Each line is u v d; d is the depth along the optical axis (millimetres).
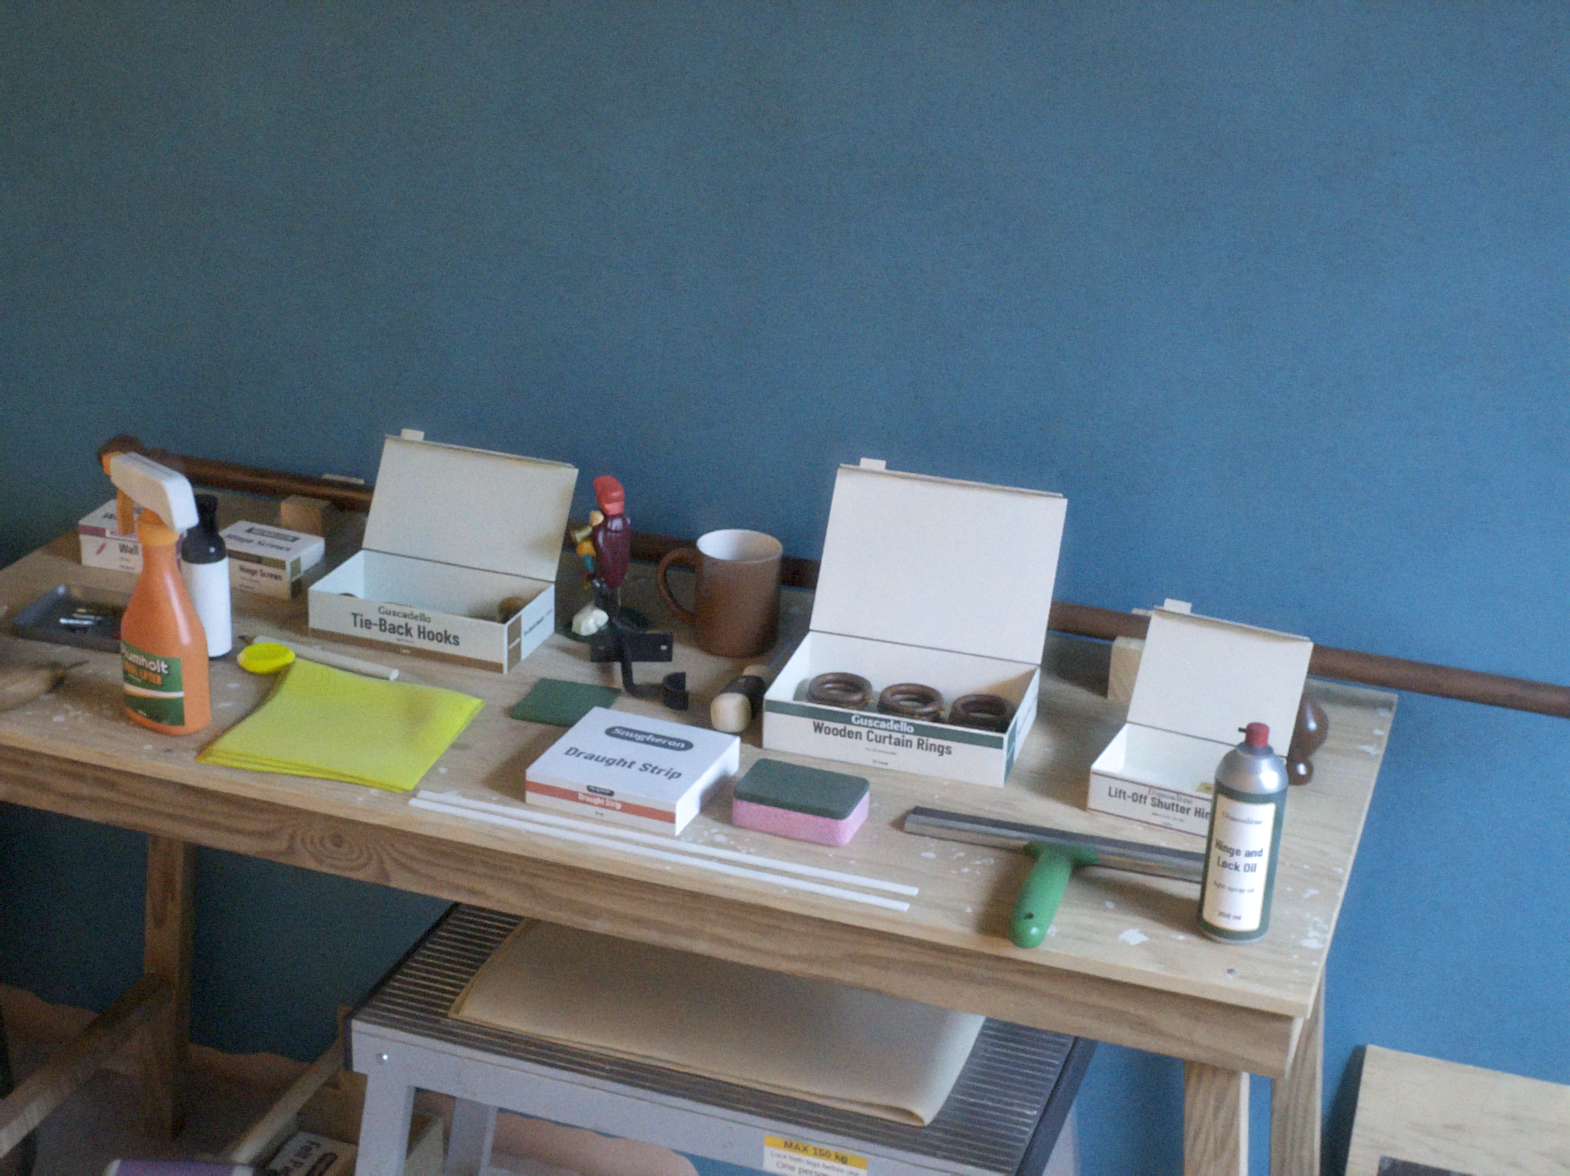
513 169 2379
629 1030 2158
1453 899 2327
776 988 2230
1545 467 2156
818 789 1951
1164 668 2063
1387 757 2299
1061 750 2106
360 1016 2195
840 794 1945
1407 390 2172
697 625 2261
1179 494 2275
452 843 1959
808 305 2329
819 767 2058
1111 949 1807
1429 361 2157
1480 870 2308
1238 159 2149
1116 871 1915
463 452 2313
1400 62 2076
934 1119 2087
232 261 2518
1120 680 2195
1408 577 2231
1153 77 2149
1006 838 1934
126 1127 2865
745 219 2319
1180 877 1901
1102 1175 2563
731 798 2000
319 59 2406
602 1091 2126
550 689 2171
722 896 1882
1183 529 2286
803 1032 2165
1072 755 2098
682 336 2383
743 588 2221
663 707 2151
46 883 2900
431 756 2037
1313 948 1819
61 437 2666
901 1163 2050
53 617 2265
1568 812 2259
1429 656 2251
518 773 2025
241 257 2513
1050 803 2015
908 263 2282
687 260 2353
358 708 2110
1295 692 2022
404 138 2406
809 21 2232
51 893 2903
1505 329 2125
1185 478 2268
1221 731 2037
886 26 2210
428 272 2449
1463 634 2233
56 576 2361
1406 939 2357
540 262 2405
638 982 2229
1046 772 2067
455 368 2477
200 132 2477
